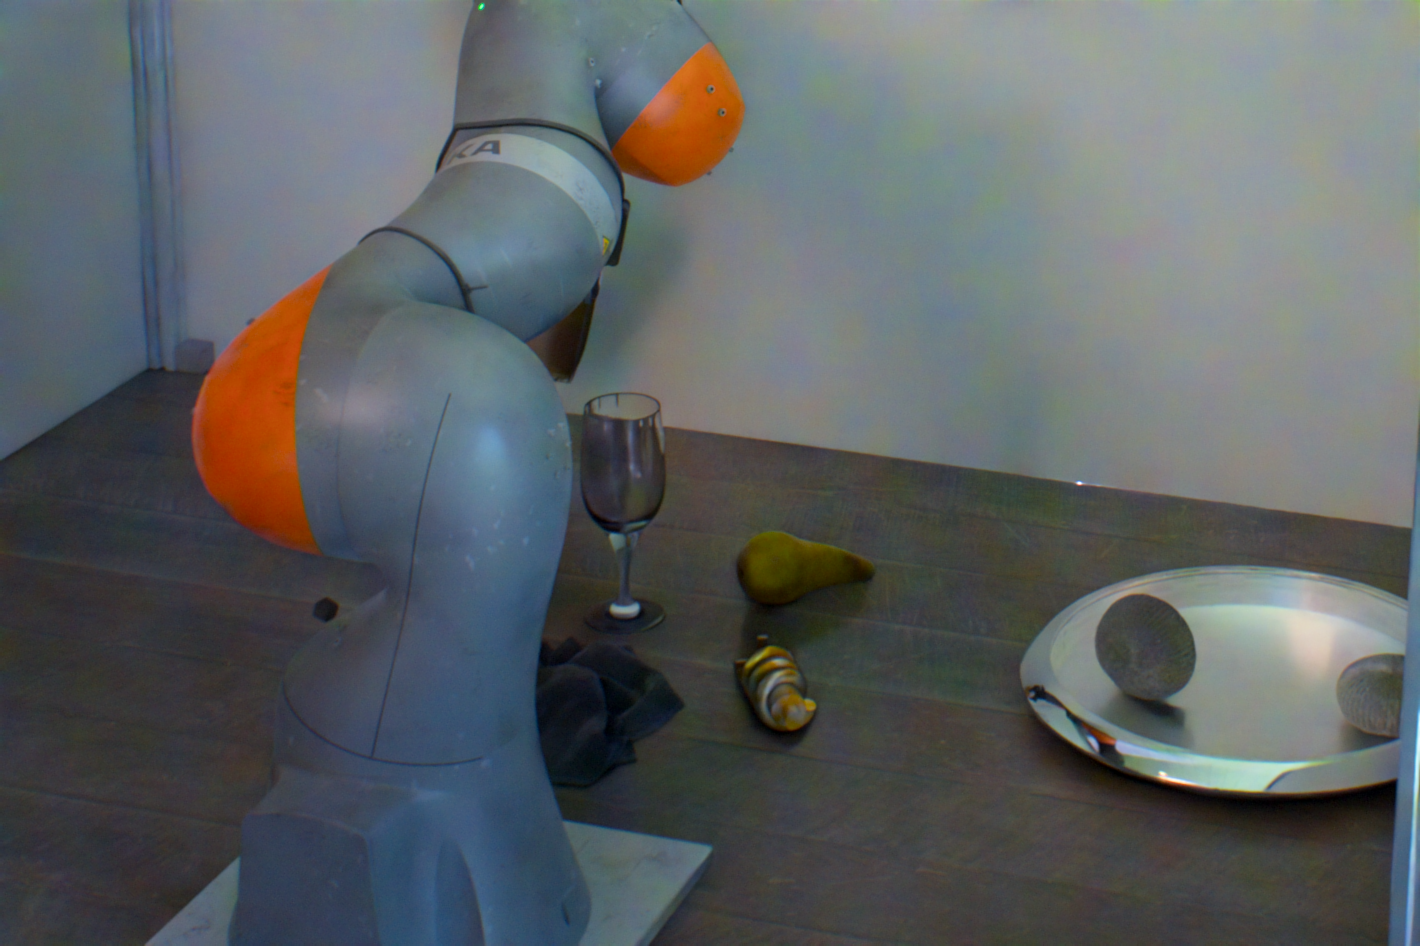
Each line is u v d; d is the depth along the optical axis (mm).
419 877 1973
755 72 2866
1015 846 2234
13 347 2864
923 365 2891
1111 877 2196
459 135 2187
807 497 2828
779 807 2280
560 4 2251
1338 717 2424
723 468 2888
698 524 2764
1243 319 2793
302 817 1926
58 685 2435
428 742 1971
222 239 3068
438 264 2062
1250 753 2363
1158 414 2838
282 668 2473
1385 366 2767
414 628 1954
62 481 2818
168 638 2519
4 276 2840
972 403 2887
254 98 3020
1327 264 2758
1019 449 2885
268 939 1956
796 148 2873
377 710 1963
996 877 2192
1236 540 2761
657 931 2106
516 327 2120
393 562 1947
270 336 1977
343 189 3017
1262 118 2742
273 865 1941
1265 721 2414
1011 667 2509
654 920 2102
